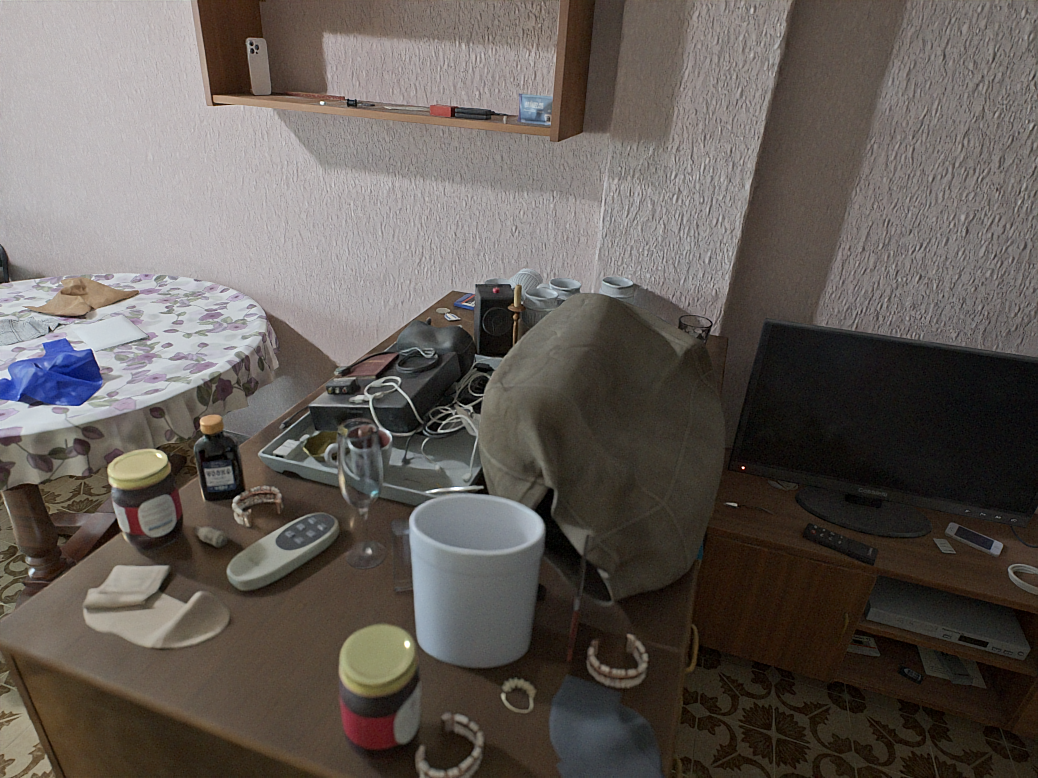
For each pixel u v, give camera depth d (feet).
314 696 2.446
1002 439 5.170
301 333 7.926
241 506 3.354
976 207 5.197
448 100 6.165
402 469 3.688
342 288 7.456
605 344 3.540
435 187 6.578
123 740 2.643
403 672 2.067
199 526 3.237
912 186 5.274
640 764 2.268
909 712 6.033
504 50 5.819
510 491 2.844
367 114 5.618
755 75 4.956
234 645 2.627
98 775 2.877
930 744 5.758
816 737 5.754
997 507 5.420
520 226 6.468
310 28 6.292
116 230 8.166
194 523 3.255
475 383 4.363
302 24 6.300
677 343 3.922
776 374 5.431
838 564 5.322
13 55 7.532
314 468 3.537
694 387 3.991
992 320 5.501
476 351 5.262
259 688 2.462
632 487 2.918
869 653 6.060
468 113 5.448
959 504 5.497
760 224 5.758
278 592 2.887
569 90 5.214
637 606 2.937
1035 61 4.708
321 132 6.718
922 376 5.125
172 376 5.760
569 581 2.804
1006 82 4.810
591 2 5.315
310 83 6.530
